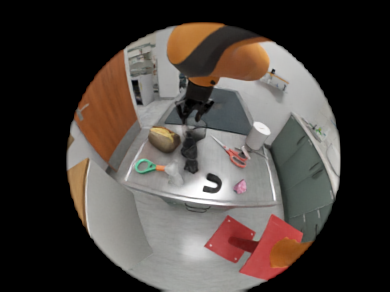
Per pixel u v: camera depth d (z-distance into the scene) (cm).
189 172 35.9
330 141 66.4
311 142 73.3
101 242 22.3
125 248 38.3
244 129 53.7
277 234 33.7
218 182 33.2
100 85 49.8
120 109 99.0
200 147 43.0
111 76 58.2
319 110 79.3
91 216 26.0
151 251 68.0
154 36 131.2
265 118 127.1
